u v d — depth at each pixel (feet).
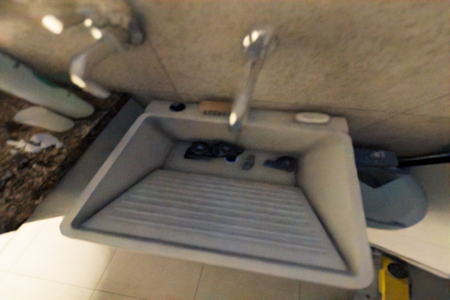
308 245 0.945
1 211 0.835
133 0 0.639
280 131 1.315
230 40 0.760
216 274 2.816
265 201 1.309
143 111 1.657
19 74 0.766
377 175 2.117
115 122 1.334
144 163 1.488
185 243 0.887
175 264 2.897
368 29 0.631
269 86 1.064
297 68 0.877
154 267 2.877
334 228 1.028
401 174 1.807
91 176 1.246
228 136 1.623
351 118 1.340
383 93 0.985
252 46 0.491
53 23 0.503
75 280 2.791
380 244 2.149
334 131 1.239
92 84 0.656
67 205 1.116
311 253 0.895
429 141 1.586
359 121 1.373
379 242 2.169
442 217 1.628
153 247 0.846
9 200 0.865
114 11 0.685
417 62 0.745
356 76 0.878
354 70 0.840
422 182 1.875
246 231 1.006
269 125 1.277
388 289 2.416
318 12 0.595
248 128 1.344
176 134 1.800
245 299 2.641
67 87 1.364
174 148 2.017
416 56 0.716
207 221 1.041
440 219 1.639
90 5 0.570
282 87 1.056
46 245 3.073
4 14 0.783
